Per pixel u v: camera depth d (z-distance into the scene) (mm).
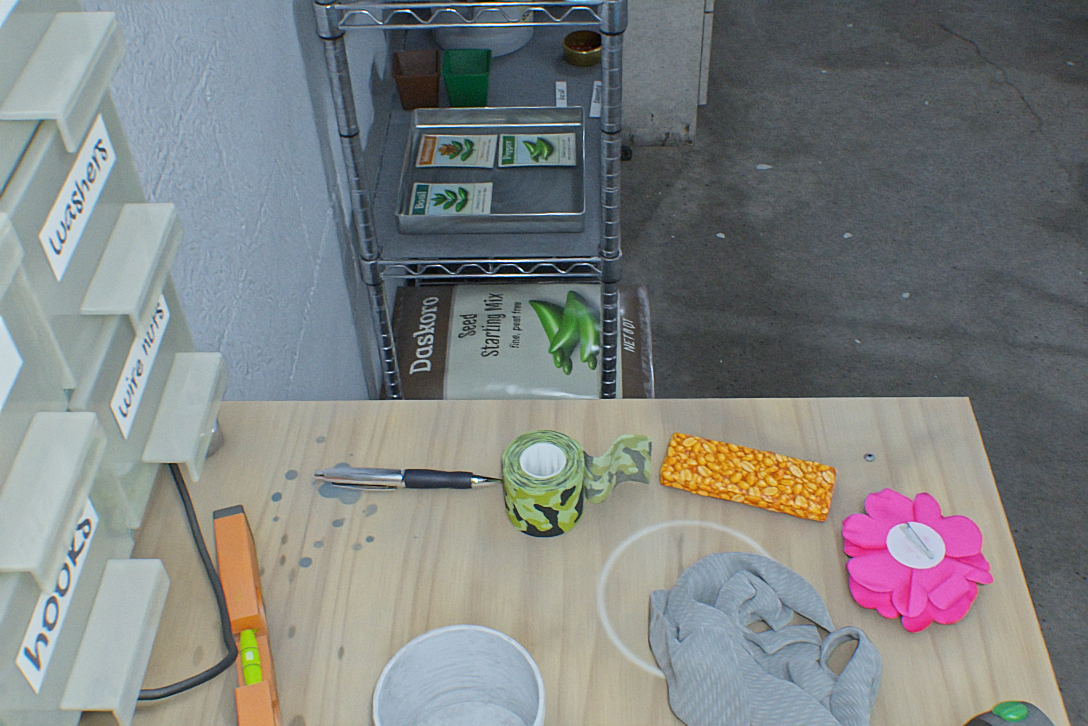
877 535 779
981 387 2135
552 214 1625
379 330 1717
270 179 1264
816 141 2671
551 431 826
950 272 2352
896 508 797
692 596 753
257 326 1210
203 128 1039
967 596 761
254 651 731
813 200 2523
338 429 901
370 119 1853
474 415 907
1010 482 1983
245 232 1168
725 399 911
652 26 2461
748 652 715
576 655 760
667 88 2565
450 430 897
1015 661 748
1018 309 2273
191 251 1006
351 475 853
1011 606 776
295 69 1373
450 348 1930
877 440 878
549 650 763
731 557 766
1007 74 2840
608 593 792
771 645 751
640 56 2511
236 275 1135
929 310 2278
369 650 767
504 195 1710
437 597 794
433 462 875
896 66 2877
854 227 2457
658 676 748
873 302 2298
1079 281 2323
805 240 2432
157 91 929
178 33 978
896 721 722
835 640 742
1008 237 2422
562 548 819
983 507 833
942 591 748
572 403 913
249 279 1181
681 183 2576
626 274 2374
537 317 1962
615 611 782
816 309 2288
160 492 863
